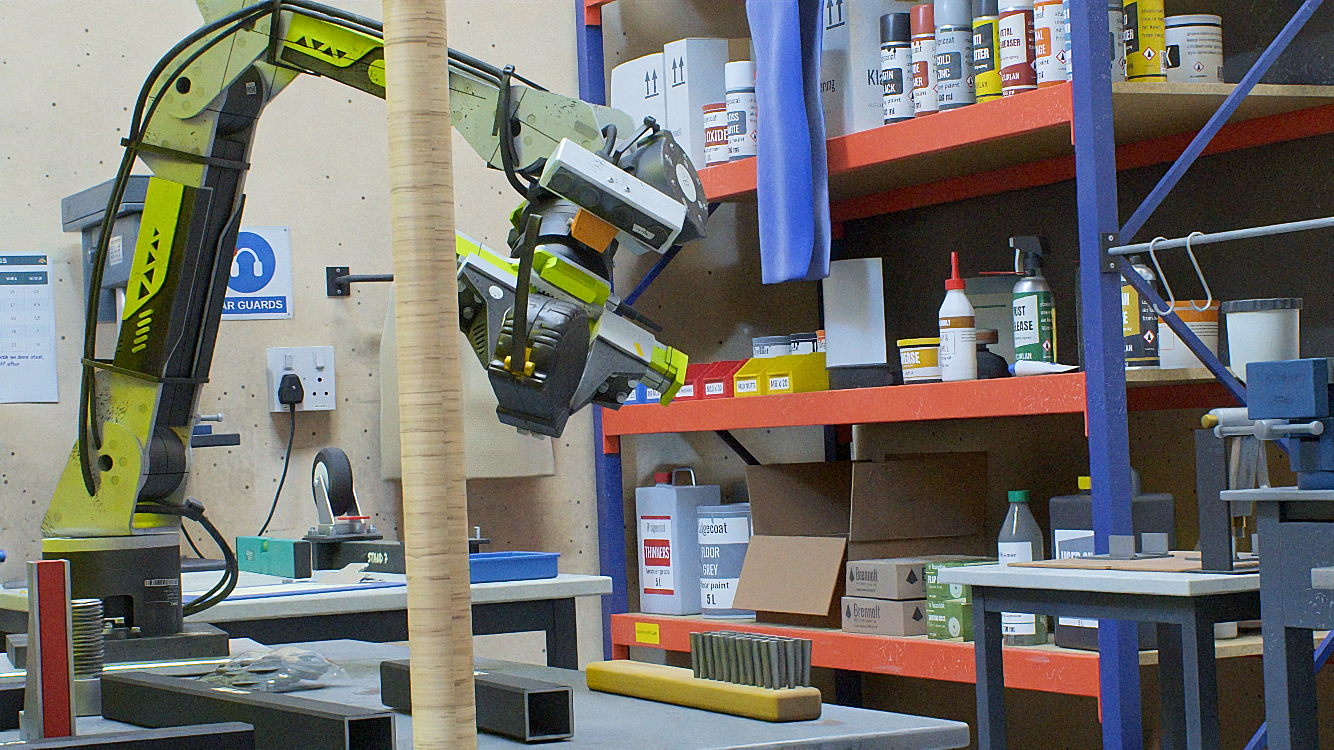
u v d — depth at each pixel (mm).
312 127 5732
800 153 4909
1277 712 3415
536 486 5922
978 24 4604
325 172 5741
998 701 3993
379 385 5776
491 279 1688
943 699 5956
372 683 1729
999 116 4484
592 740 1341
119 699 1540
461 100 1805
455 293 1097
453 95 1807
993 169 5541
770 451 6172
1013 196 5547
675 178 1765
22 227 5462
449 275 1093
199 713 1425
